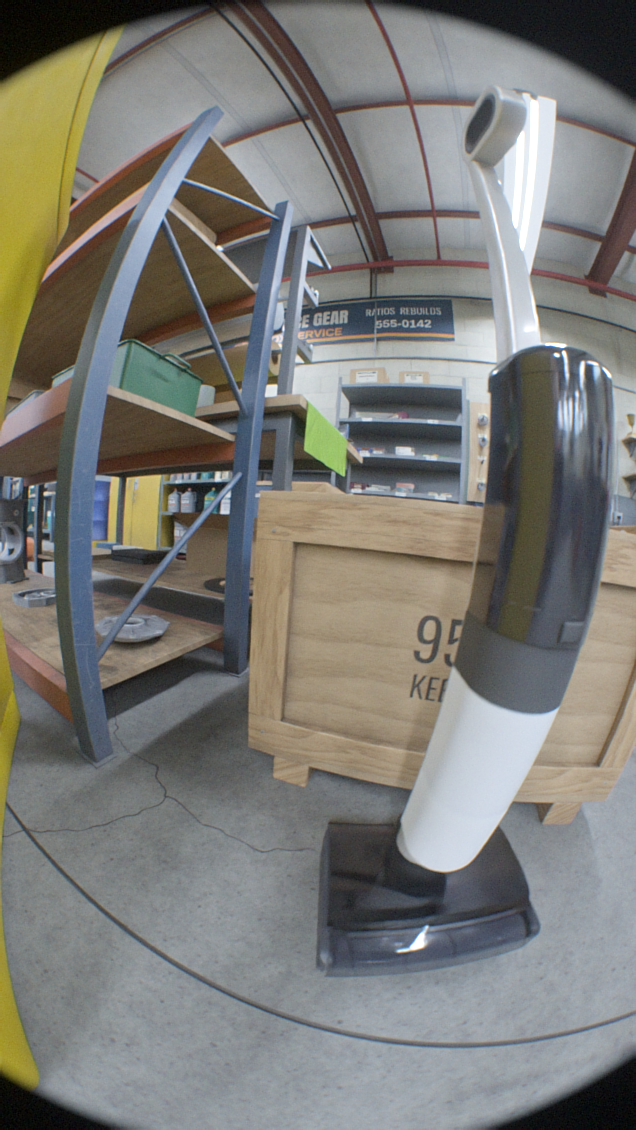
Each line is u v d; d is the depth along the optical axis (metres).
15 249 0.210
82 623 0.486
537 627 0.185
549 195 1.066
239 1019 0.123
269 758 0.637
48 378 1.291
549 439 0.163
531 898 0.255
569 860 0.299
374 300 2.972
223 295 0.848
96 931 0.192
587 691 0.382
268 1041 0.097
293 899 0.312
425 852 0.255
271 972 0.195
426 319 2.785
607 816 0.360
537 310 2.283
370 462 3.066
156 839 0.381
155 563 1.768
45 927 0.162
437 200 1.748
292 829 0.448
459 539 0.420
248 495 0.937
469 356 2.715
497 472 0.214
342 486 1.719
